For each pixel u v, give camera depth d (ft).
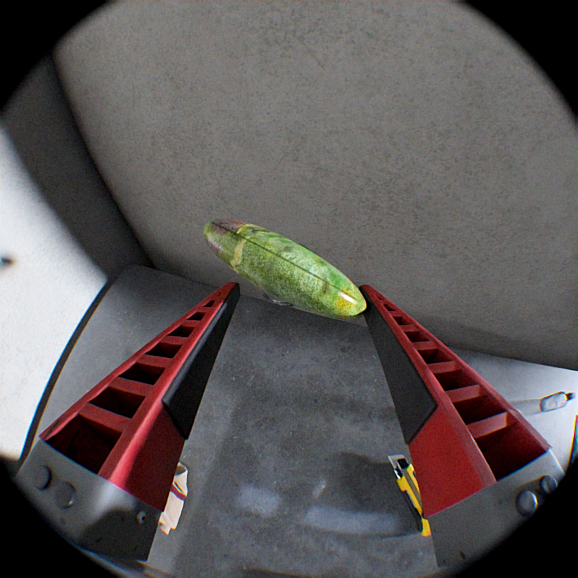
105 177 1.388
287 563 0.627
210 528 0.748
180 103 0.822
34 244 0.981
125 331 1.460
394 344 0.185
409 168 0.807
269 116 0.814
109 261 1.764
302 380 1.280
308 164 0.963
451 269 1.139
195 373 0.169
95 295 1.669
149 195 1.443
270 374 1.305
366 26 0.409
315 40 0.503
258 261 0.206
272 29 0.492
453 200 0.827
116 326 1.482
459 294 1.264
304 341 1.425
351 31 0.441
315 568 0.599
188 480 0.916
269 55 0.586
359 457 0.998
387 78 0.548
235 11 0.435
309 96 0.700
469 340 1.625
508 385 1.101
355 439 1.062
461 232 0.932
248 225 0.235
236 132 0.914
